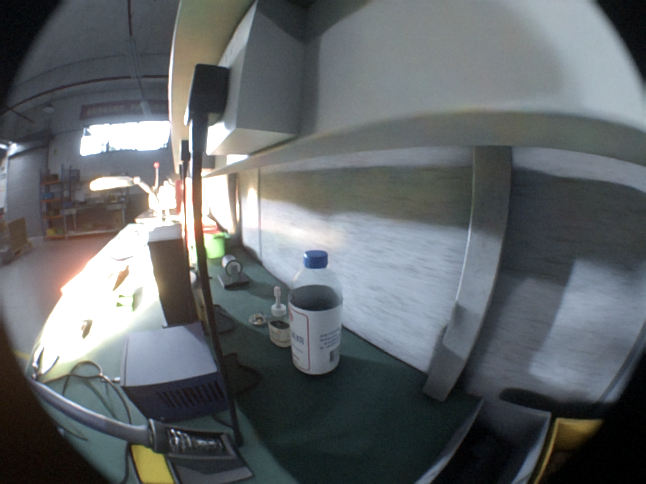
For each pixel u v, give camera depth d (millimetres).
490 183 166
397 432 161
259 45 77
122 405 106
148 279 506
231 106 87
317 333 252
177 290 310
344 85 74
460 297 195
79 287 290
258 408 199
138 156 4049
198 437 94
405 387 239
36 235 1641
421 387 233
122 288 411
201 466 68
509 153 147
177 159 728
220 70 94
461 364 184
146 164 4246
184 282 319
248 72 78
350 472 108
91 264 411
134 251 697
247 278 622
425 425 162
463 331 188
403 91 55
